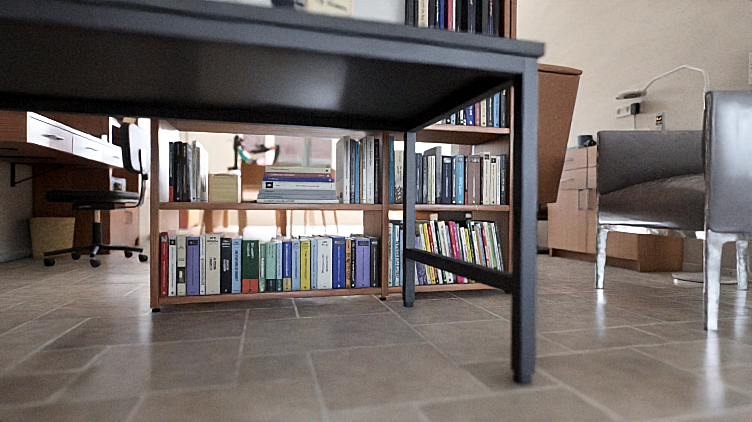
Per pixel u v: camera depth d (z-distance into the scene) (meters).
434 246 1.703
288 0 1.056
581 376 0.915
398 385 0.863
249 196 8.272
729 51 2.262
